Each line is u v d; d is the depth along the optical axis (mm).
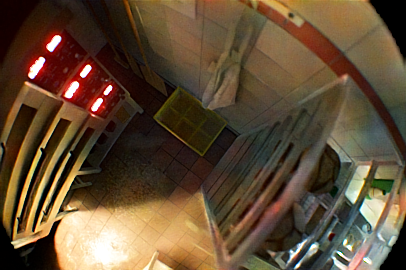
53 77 690
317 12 372
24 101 555
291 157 561
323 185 662
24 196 815
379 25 238
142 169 2143
